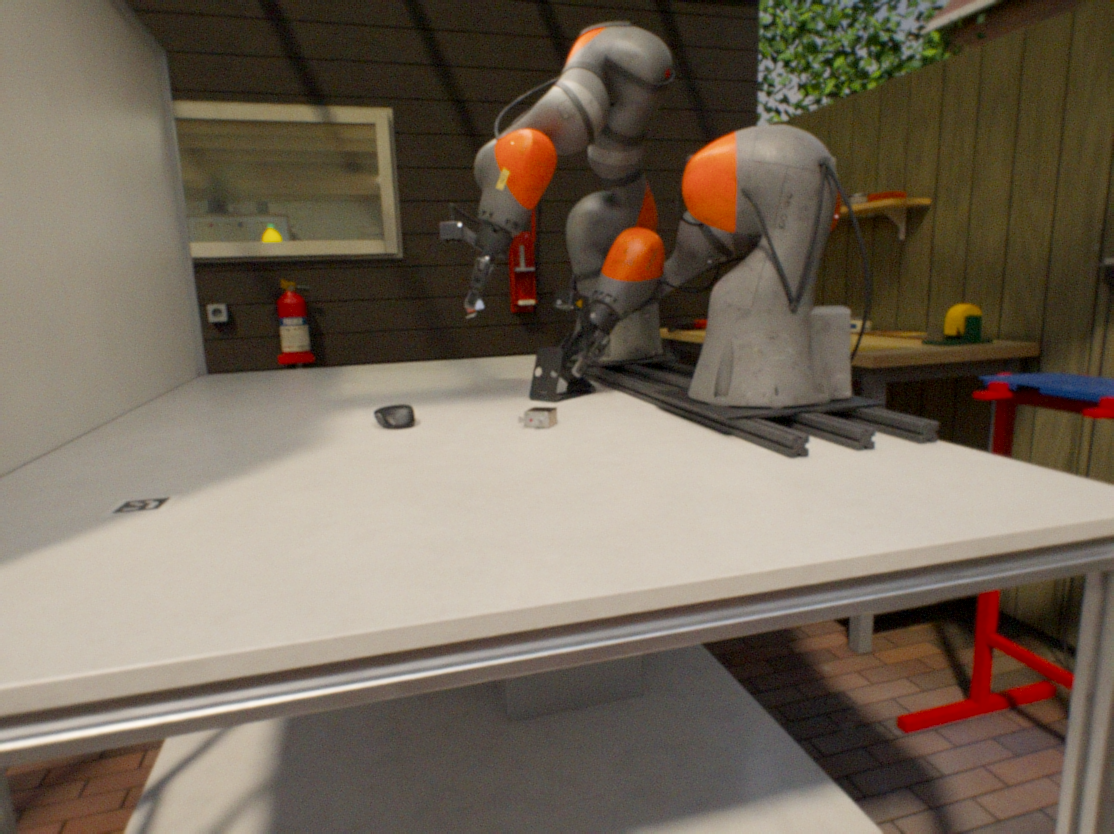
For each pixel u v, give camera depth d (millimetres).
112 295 1474
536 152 1376
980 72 2156
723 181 1098
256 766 1320
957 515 693
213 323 2808
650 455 975
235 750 1369
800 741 1700
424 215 2962
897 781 1551
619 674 1479
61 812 1543
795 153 1057
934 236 2373
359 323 2964
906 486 793
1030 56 1993
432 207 2965
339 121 2779
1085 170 1872
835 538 644
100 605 555
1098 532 676
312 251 2834
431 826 1158
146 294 1706
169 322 1885
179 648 483
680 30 3130
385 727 1425
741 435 1049
